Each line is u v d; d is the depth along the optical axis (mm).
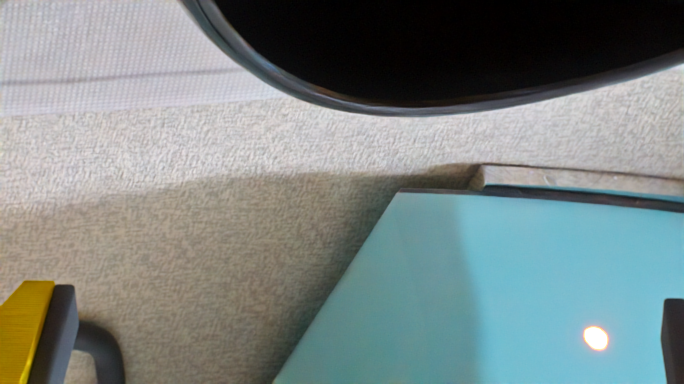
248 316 507
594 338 465
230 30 273
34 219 450
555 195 488
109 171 443
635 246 488
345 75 295
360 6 310
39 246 458
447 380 443
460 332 447
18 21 392
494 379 449
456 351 446
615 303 474
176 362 516
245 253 484
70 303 190
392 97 298
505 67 309
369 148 463
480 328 450
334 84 292
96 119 427
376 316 463
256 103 437
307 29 298
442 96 302
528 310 459
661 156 500
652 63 308
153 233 467
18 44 397
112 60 409
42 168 435
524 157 483
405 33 310
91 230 459
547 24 315
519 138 476
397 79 301
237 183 460
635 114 481
